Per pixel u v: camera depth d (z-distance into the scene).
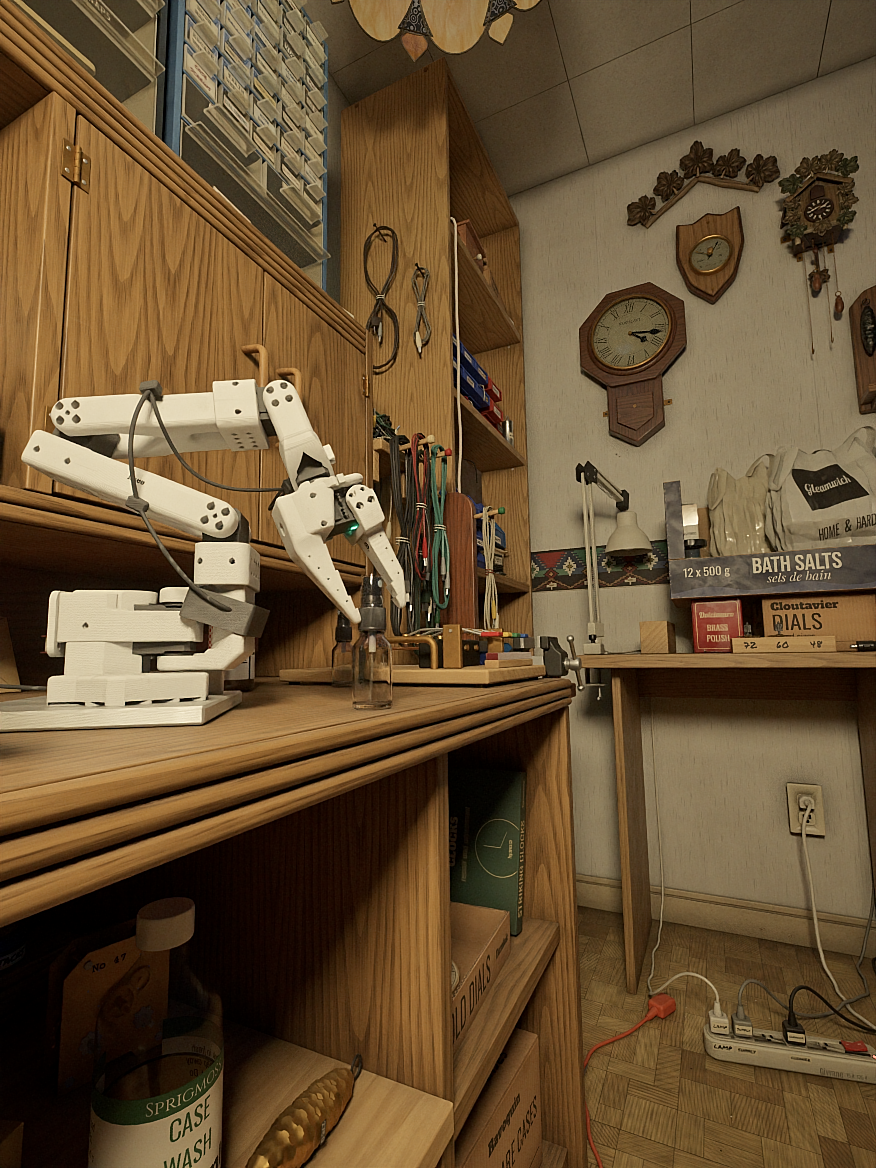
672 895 1.502
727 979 1.233
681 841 1.507
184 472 0.634
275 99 0.869
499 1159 0.610
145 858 0.199
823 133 1.518
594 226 1.777
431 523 1.185
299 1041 0.498
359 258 1.402
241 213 0.778
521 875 0.755
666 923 1.489
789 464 1.231
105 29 0.610
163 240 0.628
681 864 1.502
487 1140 0.592
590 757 1.630
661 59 1.481
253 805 0.249
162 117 0.667
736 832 1.454
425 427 1.271
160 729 0.306
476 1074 0.495
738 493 1.410
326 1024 0.488
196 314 0.664
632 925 1.197
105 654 0.358
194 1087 0.325
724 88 1.560
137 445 0.415
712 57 1.478
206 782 0.237
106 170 0.571
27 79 0.519
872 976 1.236
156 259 0.618
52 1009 0.471
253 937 0.531
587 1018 1.109
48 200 0.518
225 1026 0.524
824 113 1.521
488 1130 0.596
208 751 0.239
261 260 0.770
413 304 1.317
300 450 0.388
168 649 0.374
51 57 0.527
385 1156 0.386
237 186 0.797
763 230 1.560
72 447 0.369
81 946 0.491
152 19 0.677
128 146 0.595
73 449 0.369
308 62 0.978
